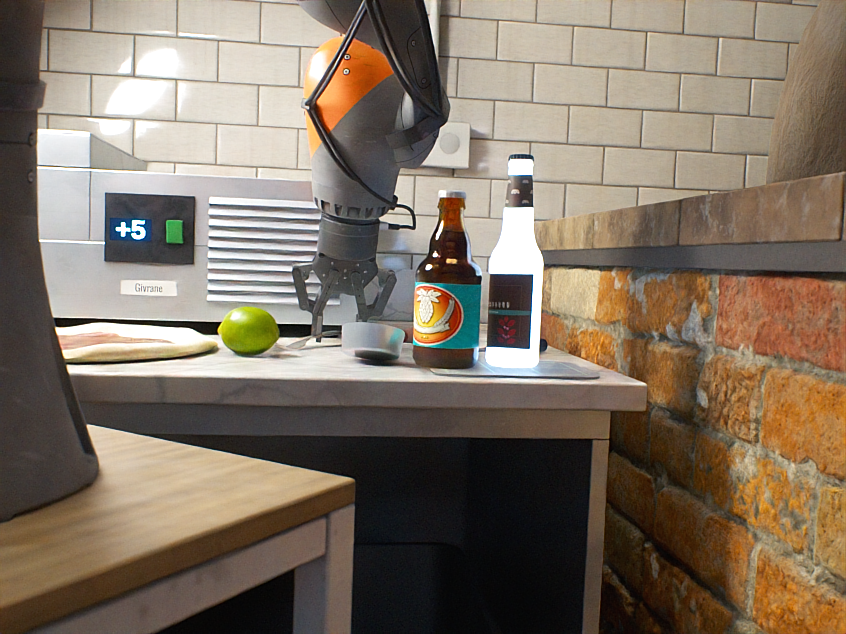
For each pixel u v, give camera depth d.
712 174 1.691
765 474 0.786
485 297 1.607
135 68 1.534
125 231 1.140
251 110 1.565
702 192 1.692
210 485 0.502
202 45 1.545
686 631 0.924
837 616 0.666
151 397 0.789
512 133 1.632
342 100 0.923
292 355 0.975
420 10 0.837
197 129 1.555
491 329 0.922
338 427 0.864
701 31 1.665
